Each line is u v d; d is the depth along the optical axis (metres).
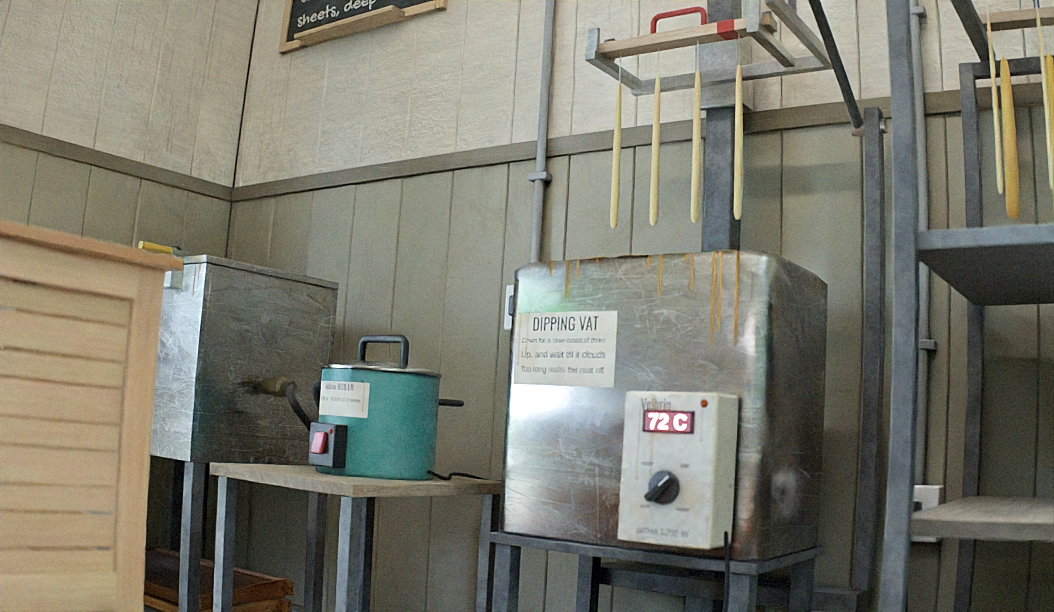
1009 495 1.343
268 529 2.241
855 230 1.551
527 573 1.813
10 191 1.972
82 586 0.848
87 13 2.132
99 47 2.163
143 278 0.929
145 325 0.929
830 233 1.576
